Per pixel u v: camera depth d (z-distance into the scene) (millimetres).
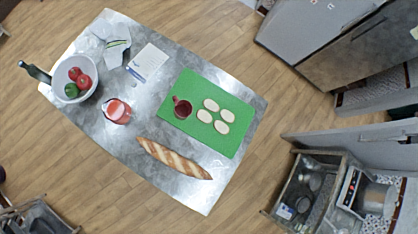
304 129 1628
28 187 1426
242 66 1811
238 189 1478
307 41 1288
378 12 581
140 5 2021
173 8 2009
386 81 960
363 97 1247
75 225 1351
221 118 767
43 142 1567
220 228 1373
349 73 1146
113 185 1483
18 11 2076
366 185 633
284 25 1342
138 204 1440
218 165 724
